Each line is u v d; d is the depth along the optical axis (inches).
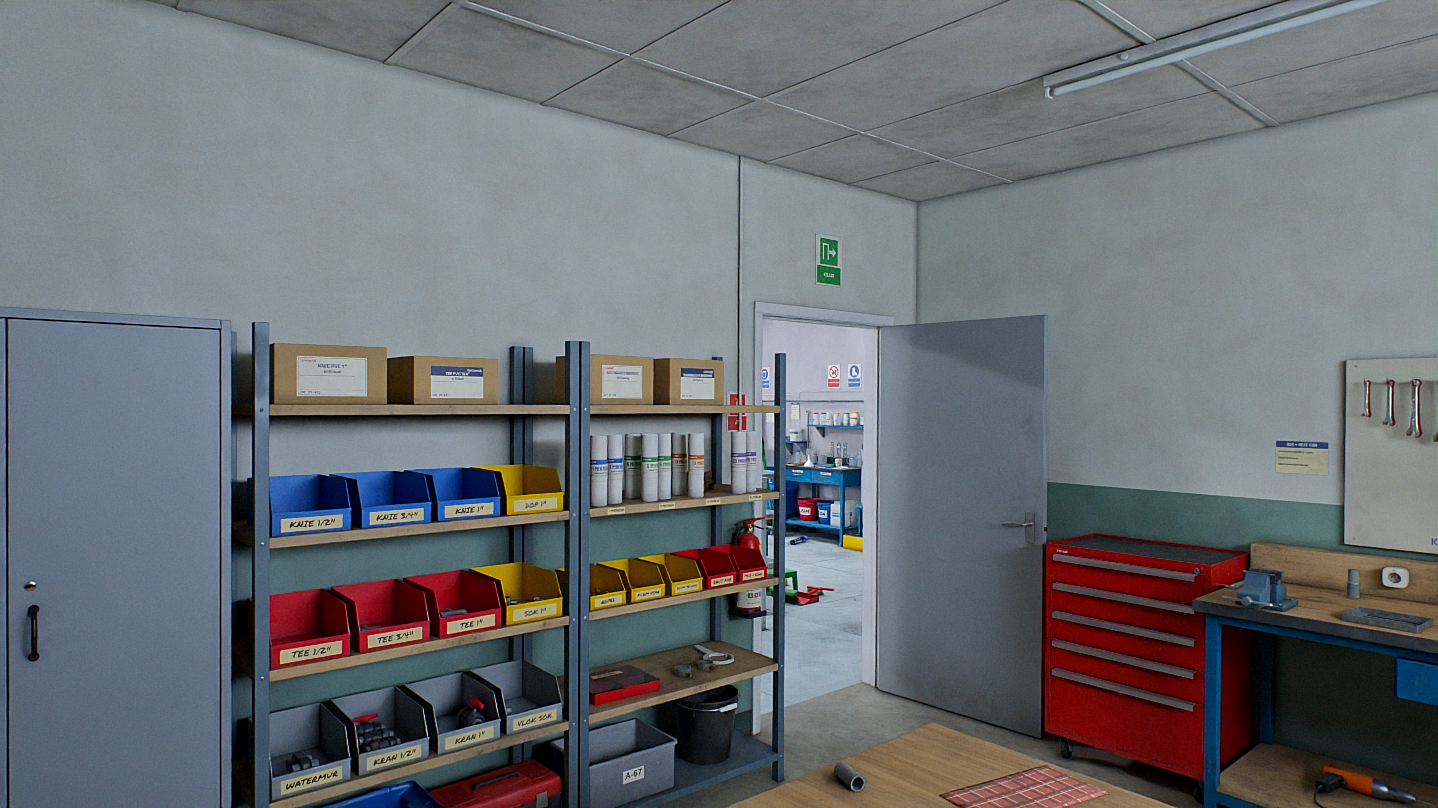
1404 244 124.47
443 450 119.38
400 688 115.77
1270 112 130.83
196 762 84.91
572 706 113.28
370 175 112.43
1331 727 131.45
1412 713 123.90
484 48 108.62
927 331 173.93
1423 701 101.86
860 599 268.42
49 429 77.06
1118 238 156.29
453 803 106.04
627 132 139.19
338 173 109.79
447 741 102.73
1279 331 136.66
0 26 87.88
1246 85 119.38
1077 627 143.88
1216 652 120.19
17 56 88.79
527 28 102.74
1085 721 142.86
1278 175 136.71
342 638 94.49
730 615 155.18
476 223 122.22
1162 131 140.19
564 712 113.86
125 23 94.83
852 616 246.95
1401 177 124.72
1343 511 130.21
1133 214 154.21
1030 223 169.62
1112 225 157.12
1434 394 121.31
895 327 179.63
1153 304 151.57
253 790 88.78
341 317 110.23
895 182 173.39
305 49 107.04
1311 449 133.30
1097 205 159.26
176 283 98.26
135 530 81.38
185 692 84.22
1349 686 129.68
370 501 107.79
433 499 102.81
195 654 84.75
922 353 174.81
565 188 131.72
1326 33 102.98
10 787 75.54
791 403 421.75
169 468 83.14
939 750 73.55
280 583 105.82
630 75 117.35
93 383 79.13
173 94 97.87
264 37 103.98
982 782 67.37
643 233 141.51
